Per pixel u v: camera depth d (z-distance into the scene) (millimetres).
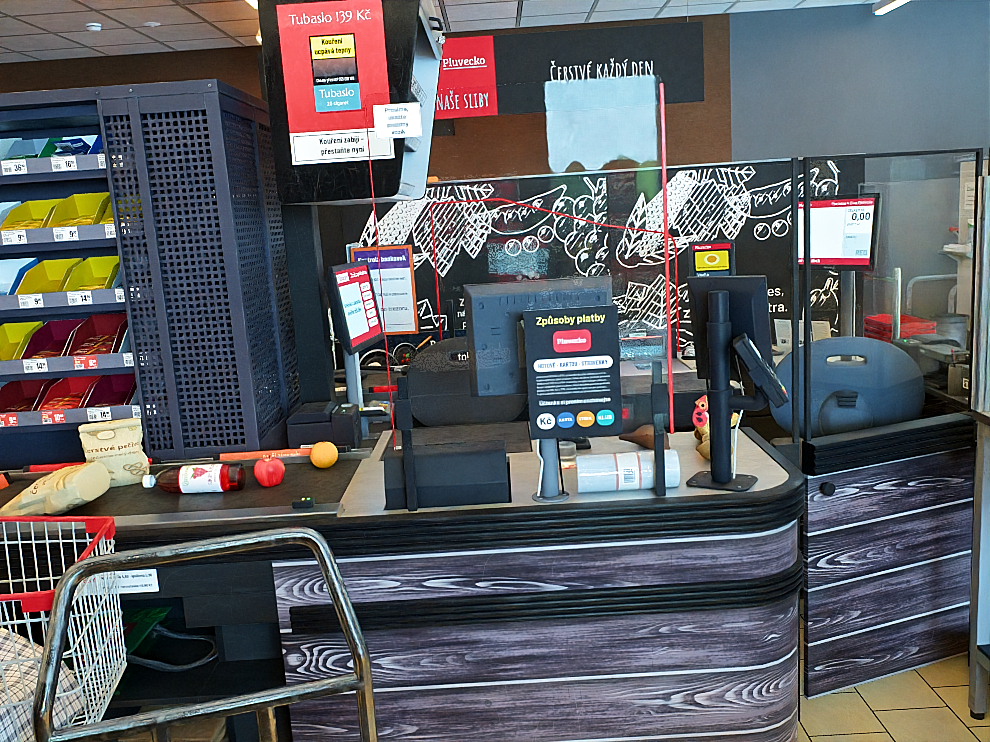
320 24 2287
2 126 2669
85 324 2840
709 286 2106
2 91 7872
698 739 2135
